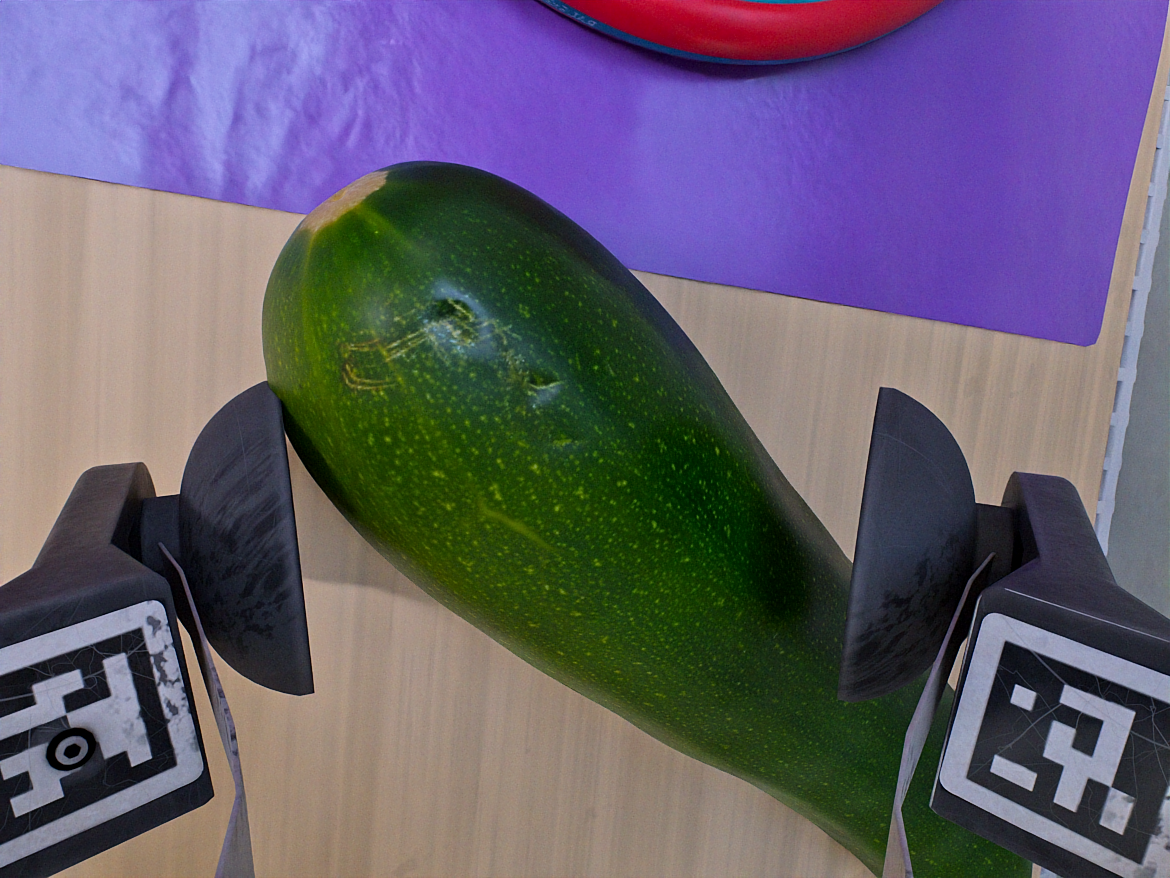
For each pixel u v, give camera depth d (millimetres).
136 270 121
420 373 88
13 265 115
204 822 136
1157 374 291
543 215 98
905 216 175
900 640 92
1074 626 72
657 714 121
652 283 154
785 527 120
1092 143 193
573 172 144
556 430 92
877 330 177
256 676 98
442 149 135
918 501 91
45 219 116
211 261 125
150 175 119
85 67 115
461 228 90
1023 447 200
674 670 113
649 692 117
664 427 100
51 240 116
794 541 121
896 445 94
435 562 99
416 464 91
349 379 89
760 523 114
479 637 150
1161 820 69
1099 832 72
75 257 118
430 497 93
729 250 159
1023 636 74
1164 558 287
